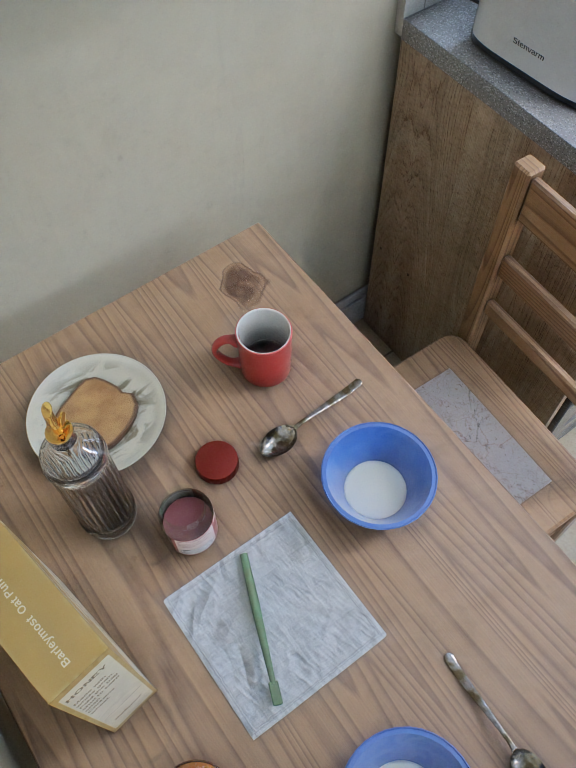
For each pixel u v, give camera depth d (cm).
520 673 89.1
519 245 133.0
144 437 104.6
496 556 96.5
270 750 85.2
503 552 96.7
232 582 95.1
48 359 112.7
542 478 132.5
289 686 88.7
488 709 86.1
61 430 77.7
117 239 127.1
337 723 86.6
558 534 155.4
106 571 96.1
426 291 168.8
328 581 95.0
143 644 91.5
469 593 94.1
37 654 65.1
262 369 104.7
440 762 80.6
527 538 97.6
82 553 97.4
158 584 95.2
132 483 102.3
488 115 122.1
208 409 108.0
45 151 105.2
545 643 90.8
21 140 101.4
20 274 119.4
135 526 99.2
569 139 111.2
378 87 139.6
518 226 119.9
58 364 112.2
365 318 203.5
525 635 91.3
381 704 87.6
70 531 98.9
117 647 84.6
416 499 96.4
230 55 112.7
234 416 107.3
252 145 130.4
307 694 88.2
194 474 102.9
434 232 153.7
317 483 102.0
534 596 93.7
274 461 103.7
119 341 114.1
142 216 126.8
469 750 84.9
